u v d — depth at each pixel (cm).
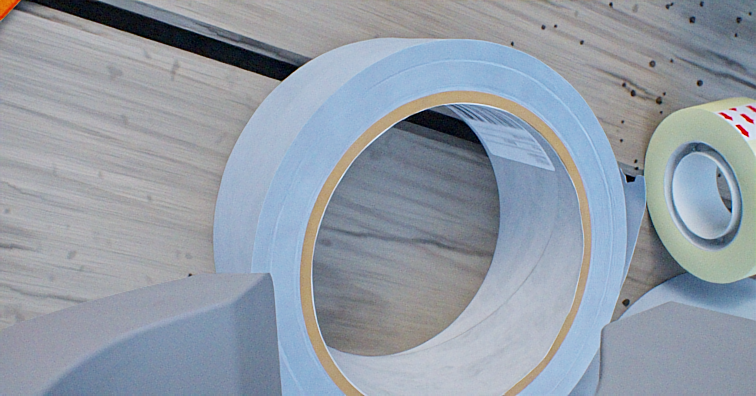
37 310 22.0
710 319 10.4
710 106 26.0
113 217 22.4
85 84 21.5
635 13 27.8
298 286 20.0
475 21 25.6
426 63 20.3
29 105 21.1
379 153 25.1
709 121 25.6
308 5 23.5
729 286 28.9
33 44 20.9
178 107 22.6
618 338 9.0
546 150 22.6
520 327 24.6
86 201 22.0
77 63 21.4
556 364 23.4
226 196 22.4
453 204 26.4
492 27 25.8
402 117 20.2
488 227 27.0
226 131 23.2
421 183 25.8
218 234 22.8
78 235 22.1
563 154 22.2
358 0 24.0
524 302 25.0
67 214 21.9
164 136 22.5
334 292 25.3
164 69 22.2
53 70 21.2
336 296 25.3
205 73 22.7
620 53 27.8
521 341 24.2
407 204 25.7
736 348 9.1
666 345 8.9
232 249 21.2
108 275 22.6
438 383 24.2
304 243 19.8
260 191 19.7
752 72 30.2
